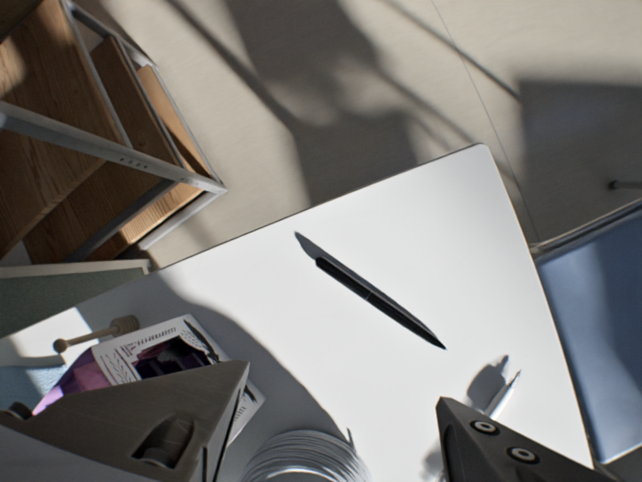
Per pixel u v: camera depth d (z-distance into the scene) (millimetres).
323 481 359
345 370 357
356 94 1060
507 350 338
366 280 356
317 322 361
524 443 93
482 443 90
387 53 1050
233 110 1108
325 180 1070
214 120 1115
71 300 780
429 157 1033
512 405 336
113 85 885
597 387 572
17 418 57
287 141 1085
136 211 870
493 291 340
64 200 901
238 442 371
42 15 675
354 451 338
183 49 1134
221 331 374
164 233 1113
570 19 978
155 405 78
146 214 1073
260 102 1097
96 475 50
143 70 1082
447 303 346
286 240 366
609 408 568
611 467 951
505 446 90
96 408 69
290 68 1086
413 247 350
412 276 350
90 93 650
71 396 71
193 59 1128
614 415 566
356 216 357
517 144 1001
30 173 668
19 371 405
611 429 566
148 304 385
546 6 987
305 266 363
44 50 670
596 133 970
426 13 1035
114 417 68
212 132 1116
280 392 365
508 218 339
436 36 1031
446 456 105
